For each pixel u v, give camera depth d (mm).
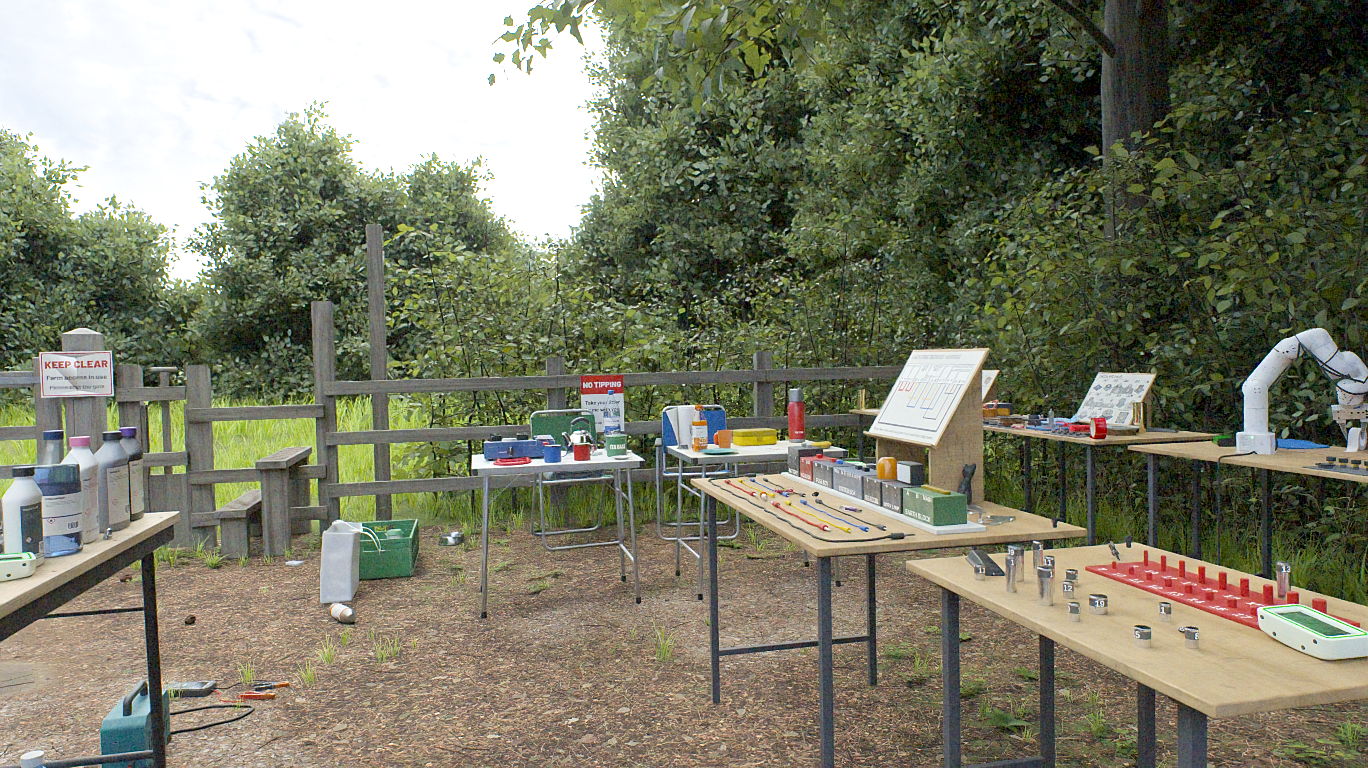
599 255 21675
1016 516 2323
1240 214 9472
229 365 19470
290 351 20008
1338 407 3473
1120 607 1498
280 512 5638
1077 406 6433
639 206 21103
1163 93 6641
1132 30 6610
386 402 6364
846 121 14752
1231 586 1582
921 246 13582
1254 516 4616
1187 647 1292
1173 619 1427
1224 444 3757
